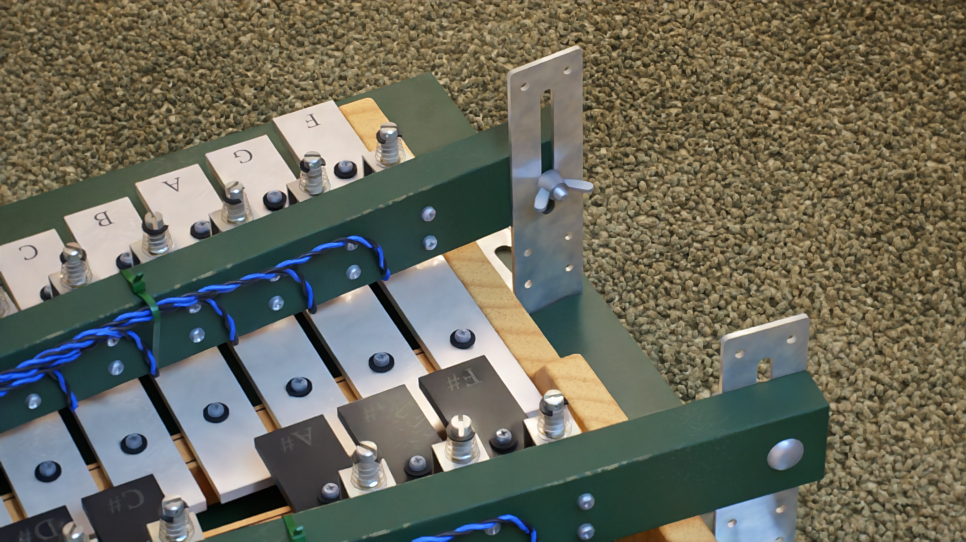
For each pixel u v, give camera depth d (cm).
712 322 111.3
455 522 88.9
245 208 102.6
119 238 107.9
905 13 125.5
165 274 99.4
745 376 92.2
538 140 103.9
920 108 120.7
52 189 117.9
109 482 98.9
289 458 96.9
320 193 103.3
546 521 90.4
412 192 102.4
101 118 121.2
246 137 117.6
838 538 102.7
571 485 89.7
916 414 107.4
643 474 90.6
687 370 109.2
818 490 104.5
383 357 102.2
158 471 98.7
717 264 113.9
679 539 94.0
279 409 100.9
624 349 107.7
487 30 125.7
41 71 123.9
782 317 111.5
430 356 103.1
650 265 113.9
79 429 105.1
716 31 125.1
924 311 111.6
